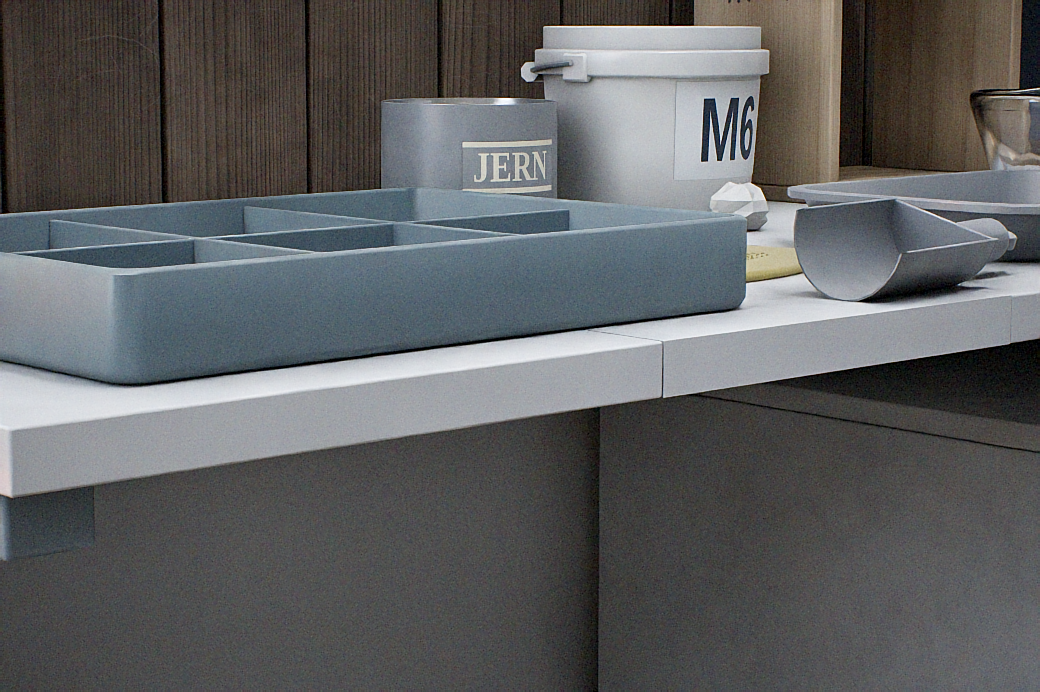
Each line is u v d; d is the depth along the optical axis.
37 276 0.913
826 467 1.495
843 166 2.026
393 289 0.962
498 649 1.693
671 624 1.615
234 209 1.202
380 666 1.619
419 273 0.970
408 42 1.688
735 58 1.605
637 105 1.598
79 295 0.892
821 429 1.496
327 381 0.898
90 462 0.821
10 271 0.927
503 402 0.950
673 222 1.075
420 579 1.635
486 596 1.679
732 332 1.038
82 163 1.517
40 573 1.428
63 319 0.902
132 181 1.544
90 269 0.886
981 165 1.869
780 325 1.059
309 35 1.631
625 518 1.639
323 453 1.565
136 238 1.074
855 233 1.205
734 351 1.040
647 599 1.631
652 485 1.616
